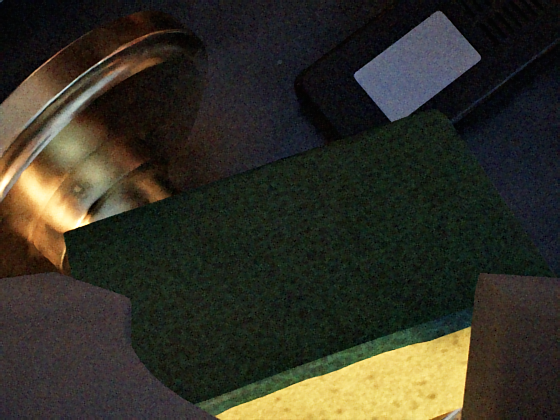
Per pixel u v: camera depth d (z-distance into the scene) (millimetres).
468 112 316
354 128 317
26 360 108
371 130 258
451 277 220
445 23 321
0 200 253
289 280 229
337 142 258
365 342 213
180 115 300
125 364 107
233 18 340
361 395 221
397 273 224
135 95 271
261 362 215
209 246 241
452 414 228
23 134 248
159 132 297
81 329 118
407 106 317
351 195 243
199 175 330
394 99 318
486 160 324
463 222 230
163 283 235
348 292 223
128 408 98
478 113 321
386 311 217
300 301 224
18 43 344
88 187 270
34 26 345
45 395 100
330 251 232
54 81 251
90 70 253
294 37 337
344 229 236
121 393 101
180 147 314
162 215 251
